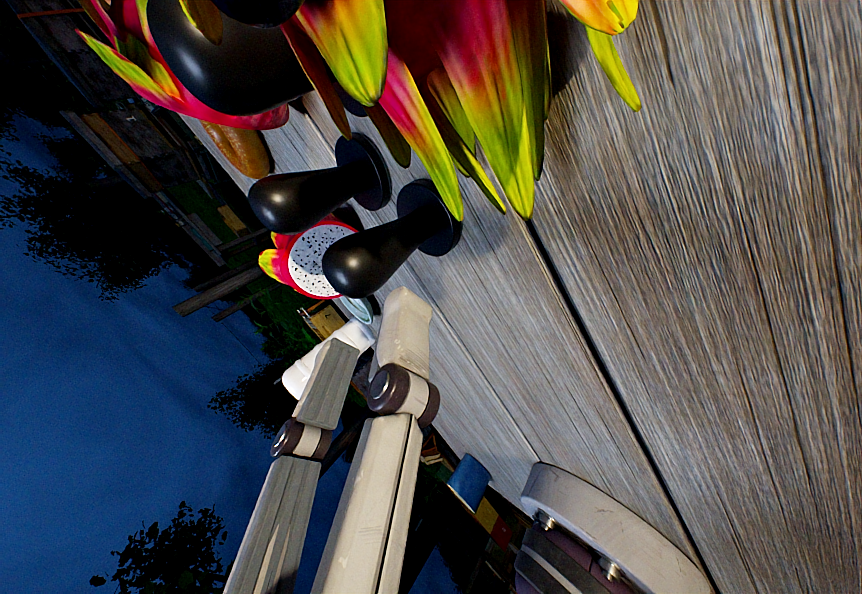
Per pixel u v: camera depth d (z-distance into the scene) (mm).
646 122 84
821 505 122
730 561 192
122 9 131
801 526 136
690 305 107
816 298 83
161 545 3697
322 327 2367
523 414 274
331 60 50
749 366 107
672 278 105
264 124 176
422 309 85
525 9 75
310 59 76
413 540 4635
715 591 237
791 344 94
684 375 127
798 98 65
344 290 130
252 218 4394
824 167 68
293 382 423
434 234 173
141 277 31268
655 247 102
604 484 248
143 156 2087
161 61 138
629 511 242
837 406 96
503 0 55
